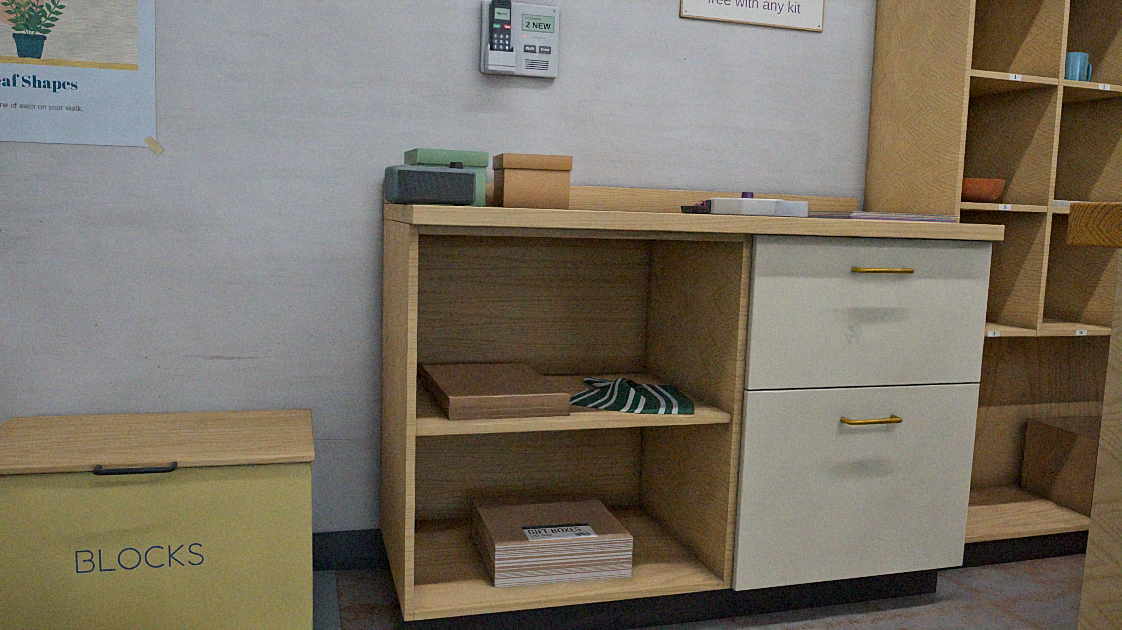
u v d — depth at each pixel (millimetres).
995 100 2327
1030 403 2664
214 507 1622
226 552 1637
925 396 1929
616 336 2256
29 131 1831
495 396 1724
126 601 1597
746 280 1790
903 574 2070
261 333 2016
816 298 1820
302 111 1984
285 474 1652
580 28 2143
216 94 1928
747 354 1803
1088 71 2312
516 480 2226
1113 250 2299
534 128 2140
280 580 1672
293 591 1682
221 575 1640
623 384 1926
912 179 2229
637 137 2218
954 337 1932
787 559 1877
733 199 1806
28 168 1840
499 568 1792
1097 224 667
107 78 1861
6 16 1793
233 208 1967
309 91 1983
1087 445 2403
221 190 1955
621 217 1644
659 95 2221
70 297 1893
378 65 2019
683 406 1882
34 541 1540
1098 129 2341
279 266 2010
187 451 1638
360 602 1963
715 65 2254
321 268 2037
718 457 1885
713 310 1908
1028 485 2615
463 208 1558
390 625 1860
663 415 1803
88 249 1892
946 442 1961
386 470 1992
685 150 2259
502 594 1764
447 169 1649
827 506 1890
